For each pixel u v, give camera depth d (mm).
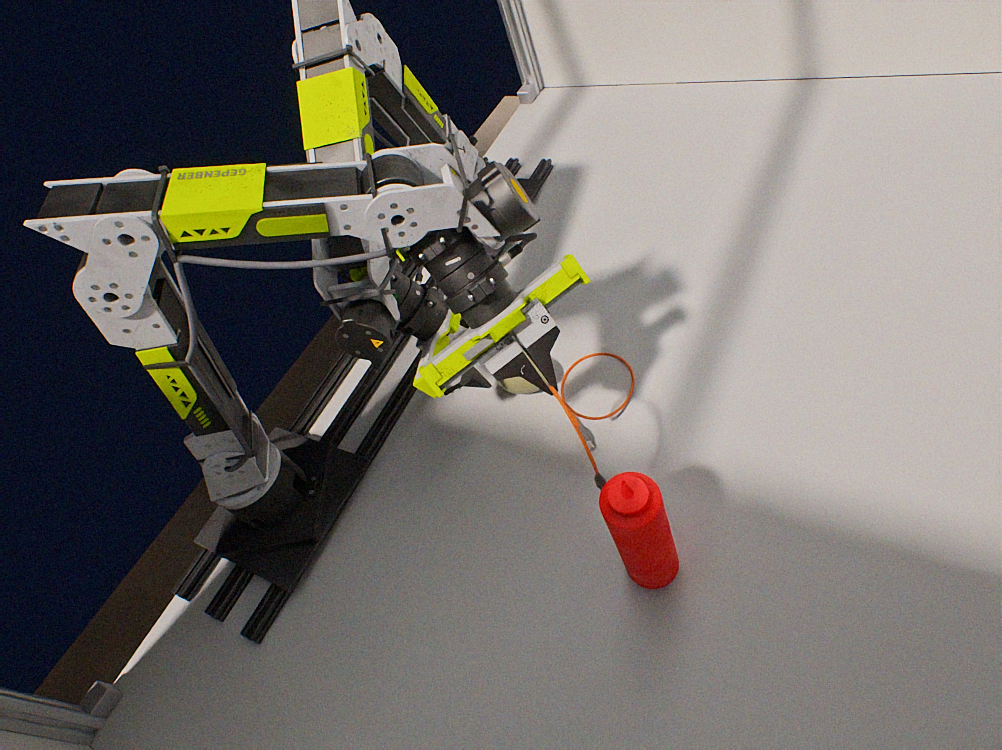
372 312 686
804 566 628
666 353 833
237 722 707
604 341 876
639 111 1182
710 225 949
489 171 546
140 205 496
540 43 1261
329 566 792
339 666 710
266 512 779
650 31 1144
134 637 1831
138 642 1817
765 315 821
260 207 495
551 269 614
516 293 614
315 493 813
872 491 651
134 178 518
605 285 940
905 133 941
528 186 1101
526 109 1309
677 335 845
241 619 785
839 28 1006
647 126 1146
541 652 654
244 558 807
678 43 1139
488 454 822
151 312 551
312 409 944
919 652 558
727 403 762
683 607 639
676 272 913
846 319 782
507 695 639
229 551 801
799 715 556
